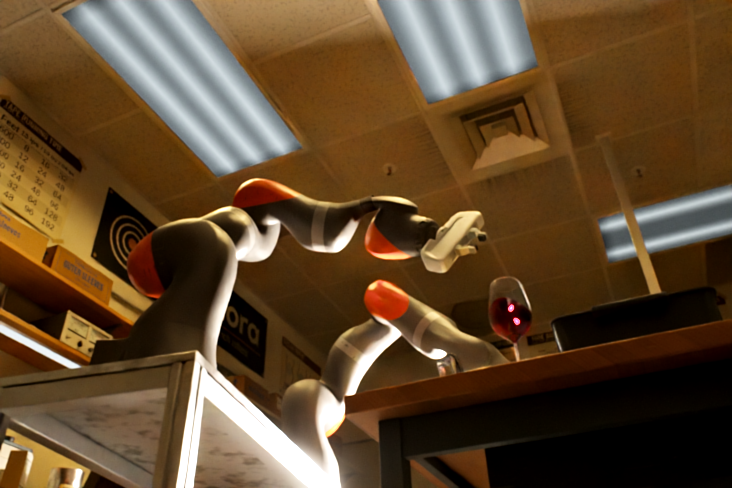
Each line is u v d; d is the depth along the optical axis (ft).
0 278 8.602
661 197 12.339
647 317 3.799
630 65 9.809
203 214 12.563
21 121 9.871
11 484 5.908
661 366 3.514
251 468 4.641
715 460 3.549
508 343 16.387
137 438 4.112
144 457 4.413
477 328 16.428
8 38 9.268
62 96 10.140
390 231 5.476
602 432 3.872
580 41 9.445
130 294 11.109
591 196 12.297
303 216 5.659
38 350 8.255
